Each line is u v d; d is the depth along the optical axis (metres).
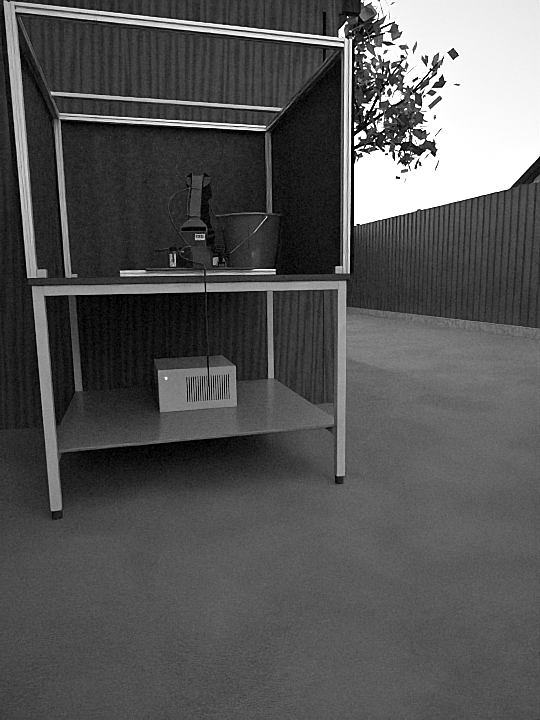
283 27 2.987
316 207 2.270
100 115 2.797
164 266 2.829
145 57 2.815
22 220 1.629
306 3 3.002
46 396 1.733
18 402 2.896
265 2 2.941
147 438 1.915
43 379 1.722
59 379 2.936
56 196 2.562
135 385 3.055
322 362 3.355
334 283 1.942
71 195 2.664
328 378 3.392
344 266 1.932
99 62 2.759
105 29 2.744
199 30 1.683
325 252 2.182
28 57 1.857
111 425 2.095
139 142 2.714
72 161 2.643
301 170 2.421
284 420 2.128
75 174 2.655
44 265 2.108
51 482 1.777
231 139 2.829
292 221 2.586
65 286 1.698
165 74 2.855
